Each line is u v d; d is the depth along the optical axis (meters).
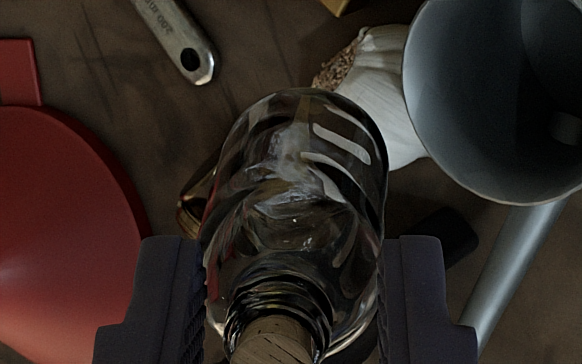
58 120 0.718
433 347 0.239
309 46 0.626
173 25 0.656
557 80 0.556
